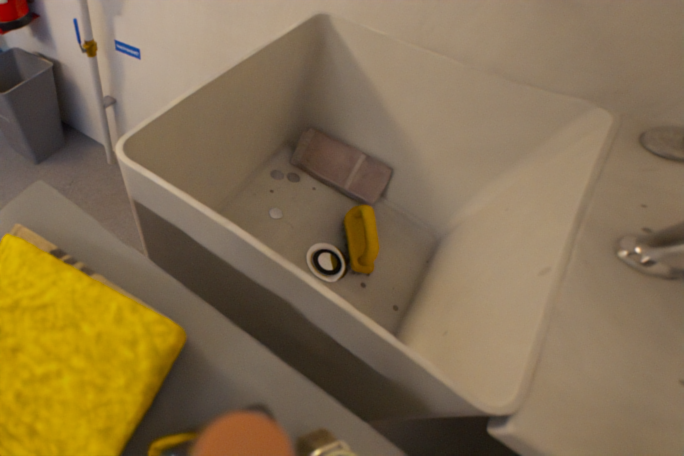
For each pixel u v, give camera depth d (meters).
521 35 0.473
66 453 0.230
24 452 0.231
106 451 0.229
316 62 0.645
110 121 1.426
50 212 0.363
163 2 0.831
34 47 1.367
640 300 0.304
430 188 0.660
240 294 0.436
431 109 0.563
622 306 0.301
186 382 0.285
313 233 0.713
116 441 0.233
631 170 0.383
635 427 0.253
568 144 0.468
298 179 0.778
